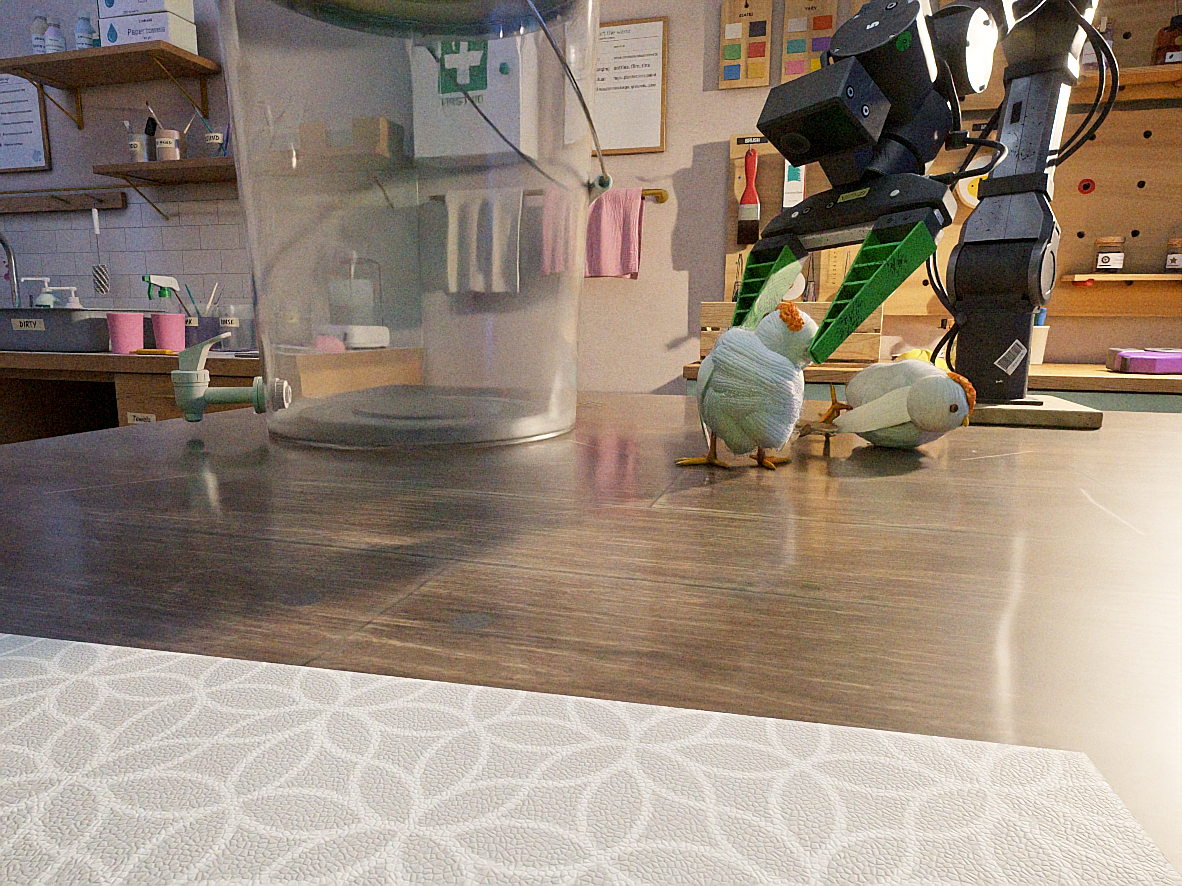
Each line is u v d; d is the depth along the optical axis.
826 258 1.830
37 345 1.894
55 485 0.407
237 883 0.116
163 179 2.308
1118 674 0.197
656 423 0.671
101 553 0.291
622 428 0.638
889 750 0.154
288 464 0.470
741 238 1.856
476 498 0.385
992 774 0.146
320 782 0.142
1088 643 0.216
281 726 0.161
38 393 2.120
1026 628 0.227
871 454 0.523
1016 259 0.693
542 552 0.297
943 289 0.785
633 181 1.971
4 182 2.576
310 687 0.178
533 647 0.211
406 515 0.351
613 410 0.765
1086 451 0.542
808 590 0.257
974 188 1.688
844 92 0.448
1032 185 0.702
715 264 1.944
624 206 1.908
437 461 0.484
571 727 0.162
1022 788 0.142
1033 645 0.215
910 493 0.404
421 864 0.121
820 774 0.146
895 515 0.358
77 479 0.422
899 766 0.149
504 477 0.437
